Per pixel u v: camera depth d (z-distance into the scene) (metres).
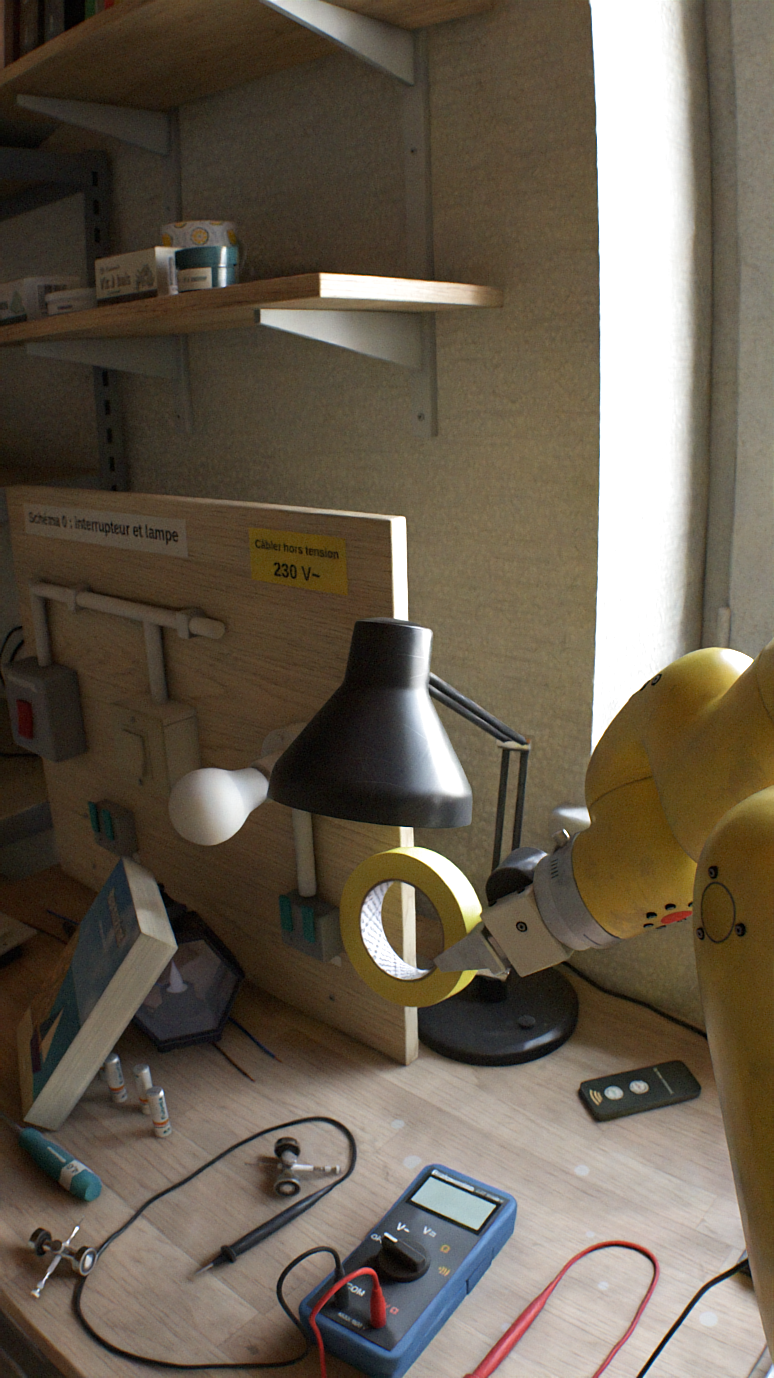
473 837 1.035
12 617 1.605
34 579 1.028
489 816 1.012
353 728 0.591
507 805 0.993
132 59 0.832
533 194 0.792
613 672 0.914
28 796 1.266
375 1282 0.523
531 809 0.973
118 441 1.238
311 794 0.576
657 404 0.895
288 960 0.917
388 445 0.973
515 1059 0.839
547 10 0.727
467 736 1.004
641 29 0.769
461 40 0.788
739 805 0.332
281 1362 0.537
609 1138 0.742
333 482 1.036
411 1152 0.740
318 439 1.034
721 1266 0.602
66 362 1.314
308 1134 0.763
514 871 0.625
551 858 0.610
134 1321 0.573
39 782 1.310
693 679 0.504
